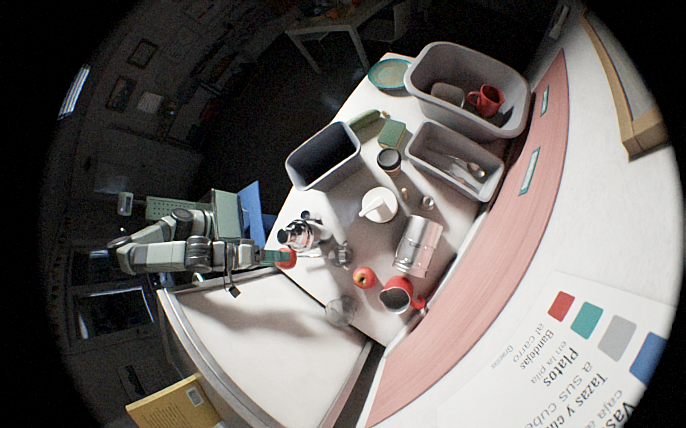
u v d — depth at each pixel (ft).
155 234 1.228
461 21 3.616
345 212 1.925
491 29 3.230
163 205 1.762
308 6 5.795
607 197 0.198
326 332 1.721
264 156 5.970
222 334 0.989
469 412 0.341
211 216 2.219
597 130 0.216
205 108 6.349
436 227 1.408
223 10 2.623
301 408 0.815
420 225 1.423
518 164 1.063
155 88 3.128
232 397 0.600
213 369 0.677
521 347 0.358
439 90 1.534
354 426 0.909
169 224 1.512
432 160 1.666
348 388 1.117
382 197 1.504
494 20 3.019
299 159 1.661
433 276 1.680
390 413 0.713
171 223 1.550
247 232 2.976
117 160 2.710
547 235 0.507
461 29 3.701
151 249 0.816
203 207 2.306
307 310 1.893
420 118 1.694
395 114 1.768
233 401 0.581
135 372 1.192
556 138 0.546
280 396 0.827
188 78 4.425
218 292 1.310
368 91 1.851
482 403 0.329
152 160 4.645
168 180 6.053
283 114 5.791
